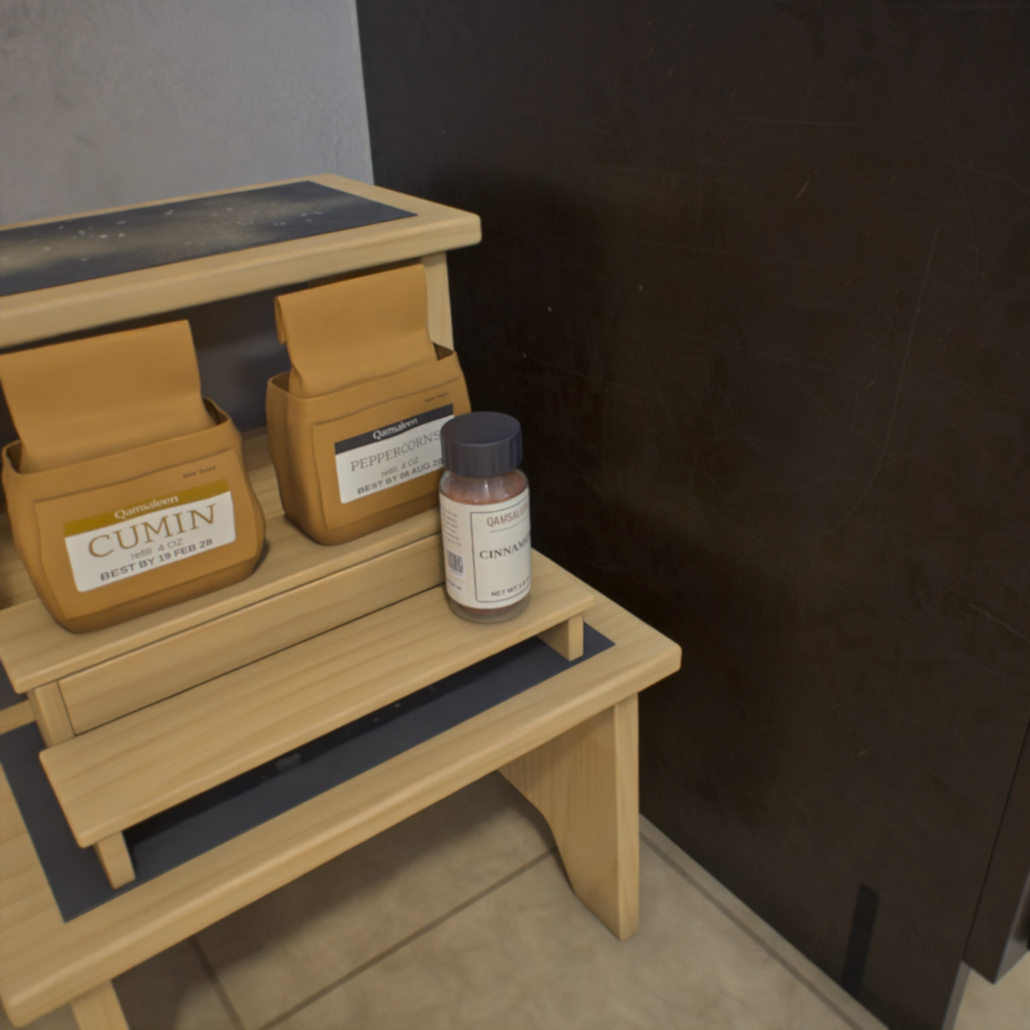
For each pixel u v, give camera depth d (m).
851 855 0.587
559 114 0.590
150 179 0.697
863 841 0.575
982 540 0.449
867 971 0.609
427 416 0.527
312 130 0.752
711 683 0.644
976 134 0.393
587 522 0.702
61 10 0.628
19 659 0.451
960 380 0.433
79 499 0.433
